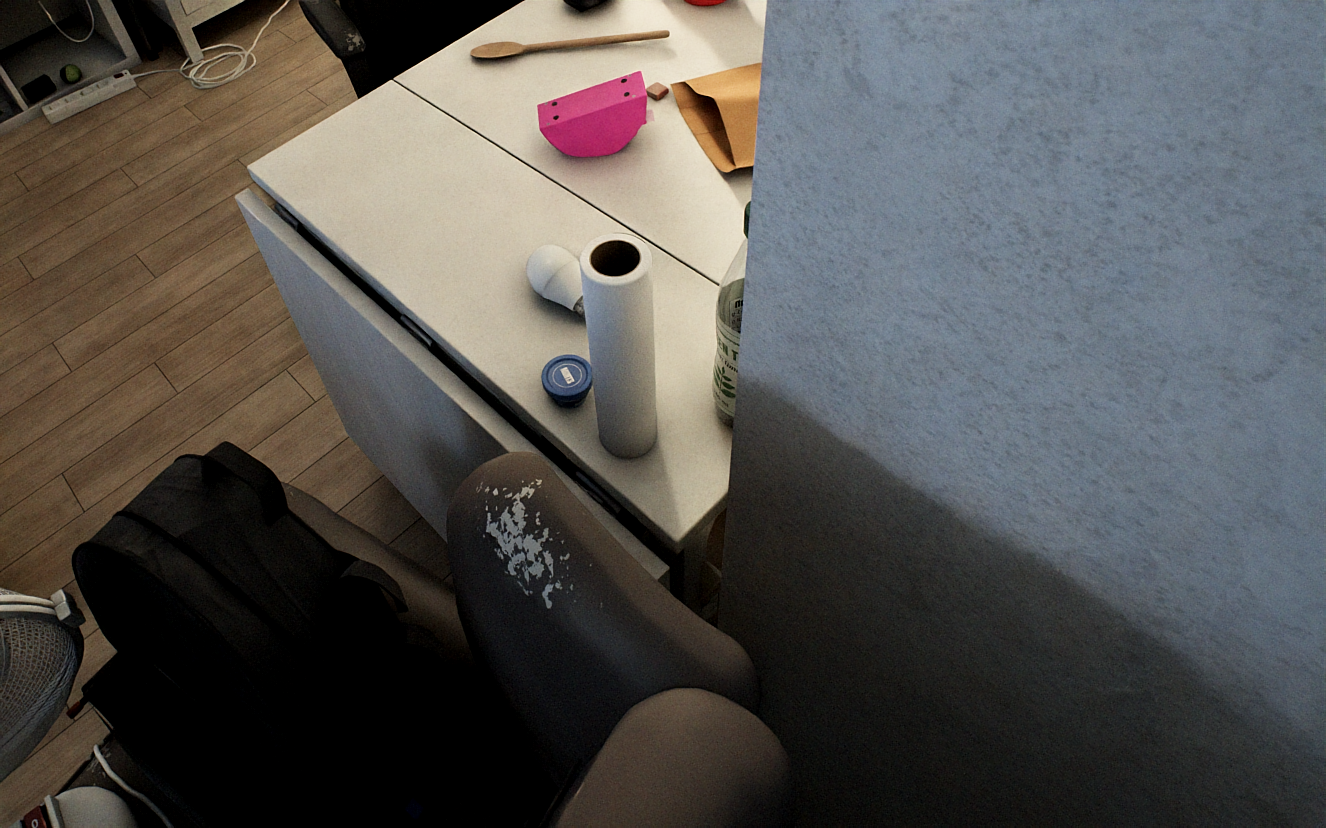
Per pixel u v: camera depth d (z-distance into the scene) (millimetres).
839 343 501
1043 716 551
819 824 1012
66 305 2231
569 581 500
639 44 1341
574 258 997
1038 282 376
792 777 419
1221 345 329
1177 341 342
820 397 544
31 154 2706
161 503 754
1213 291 320
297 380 1960
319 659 689
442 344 1024
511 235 1104
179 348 2076
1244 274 309
